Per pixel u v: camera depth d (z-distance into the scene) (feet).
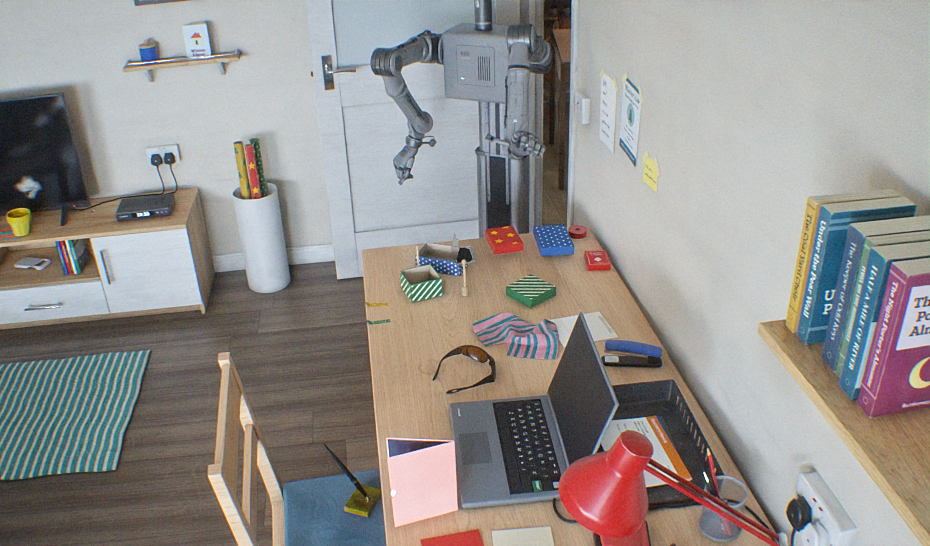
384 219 12.672
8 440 9.744
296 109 12.301
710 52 5.483
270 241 12.350
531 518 5.266
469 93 9.586
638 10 6.777
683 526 5.137
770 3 4.583
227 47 11.712
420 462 5.058
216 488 5.097
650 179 6.957
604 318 7.297
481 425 6.016
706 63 5.570
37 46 11.284
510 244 8.207
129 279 11.752
